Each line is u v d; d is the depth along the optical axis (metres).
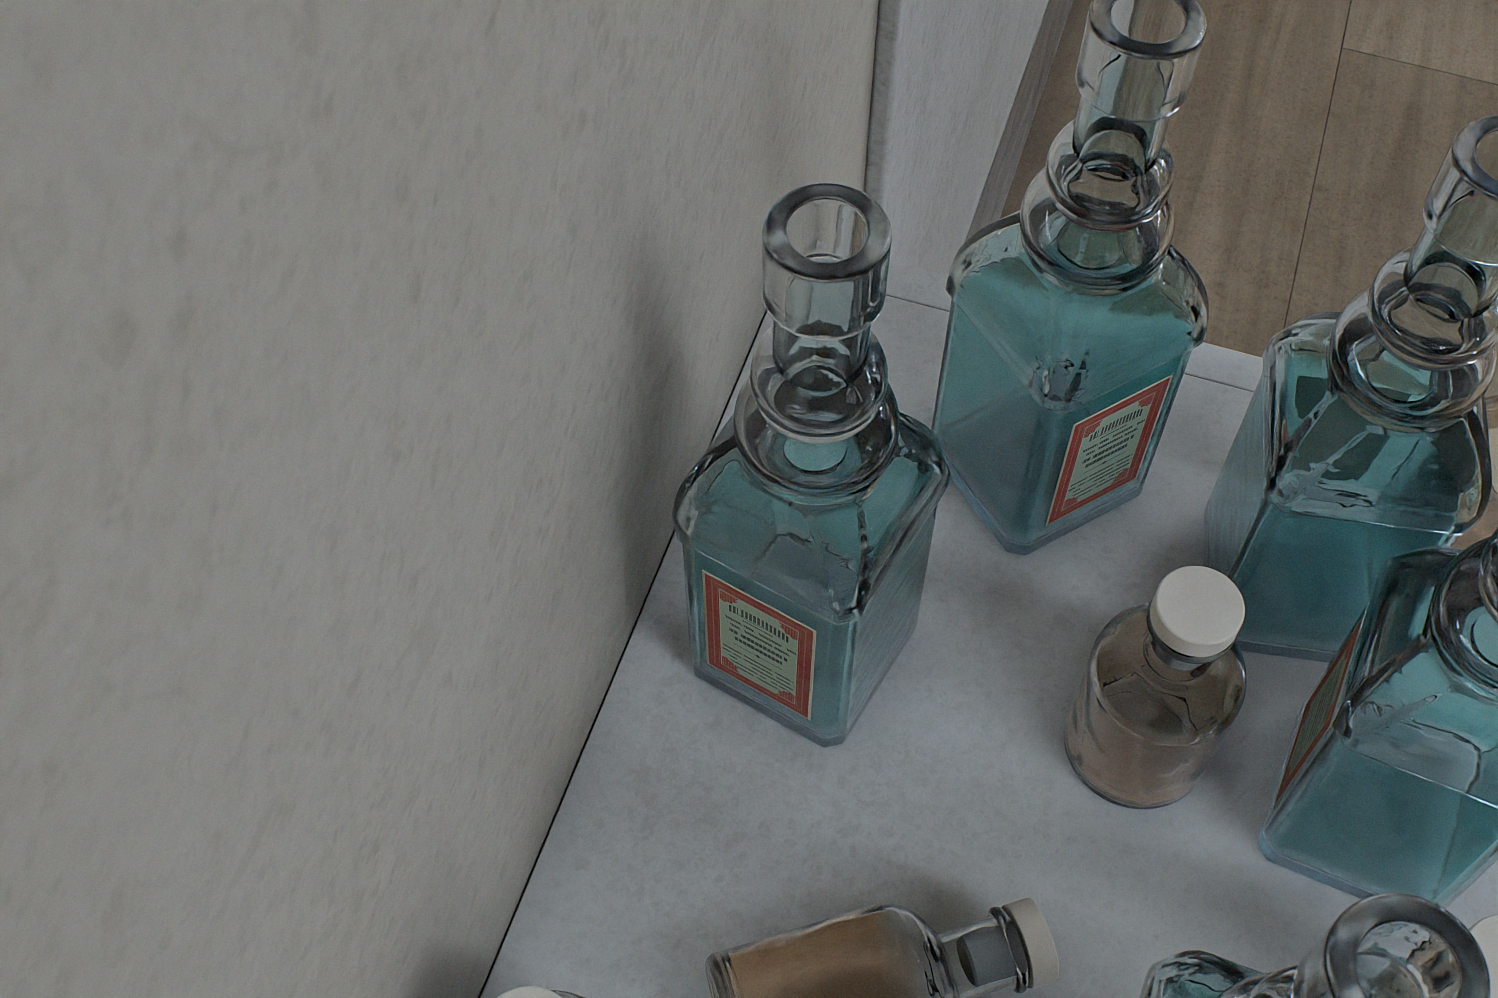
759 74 0.571
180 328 0.257
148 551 0.266
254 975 0.357
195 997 0.330
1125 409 0.574
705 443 0.652
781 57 0.596
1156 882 0.565
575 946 0.555
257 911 0.349
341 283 0.307
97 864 0.277
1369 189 1.864
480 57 0.339
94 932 0.283
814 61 0.651
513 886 0.552
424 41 0.312
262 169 0.268
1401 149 1.895
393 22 0.298
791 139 0.650
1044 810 0.579
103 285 0.234
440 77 0.324
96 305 0.234
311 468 0.316
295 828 0.357
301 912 0.374
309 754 0.354
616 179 0.450
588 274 0.449
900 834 0.575
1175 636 0.500
